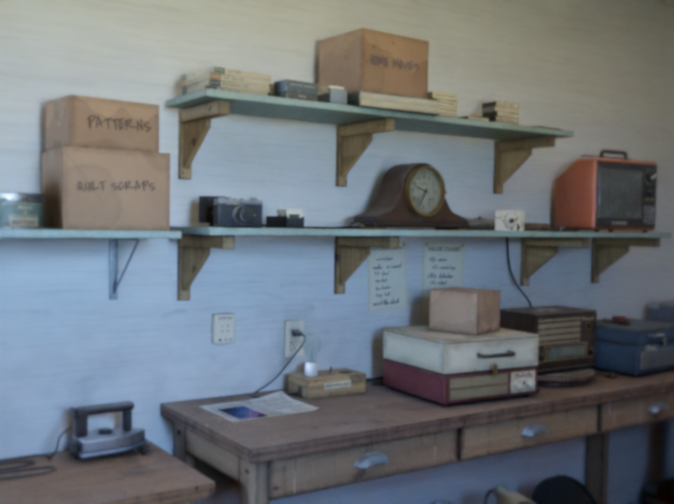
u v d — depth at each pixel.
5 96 2.097
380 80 2.425
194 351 2.426
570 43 3.301
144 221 2.049
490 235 2.630
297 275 2.617
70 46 2.184
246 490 2.001
